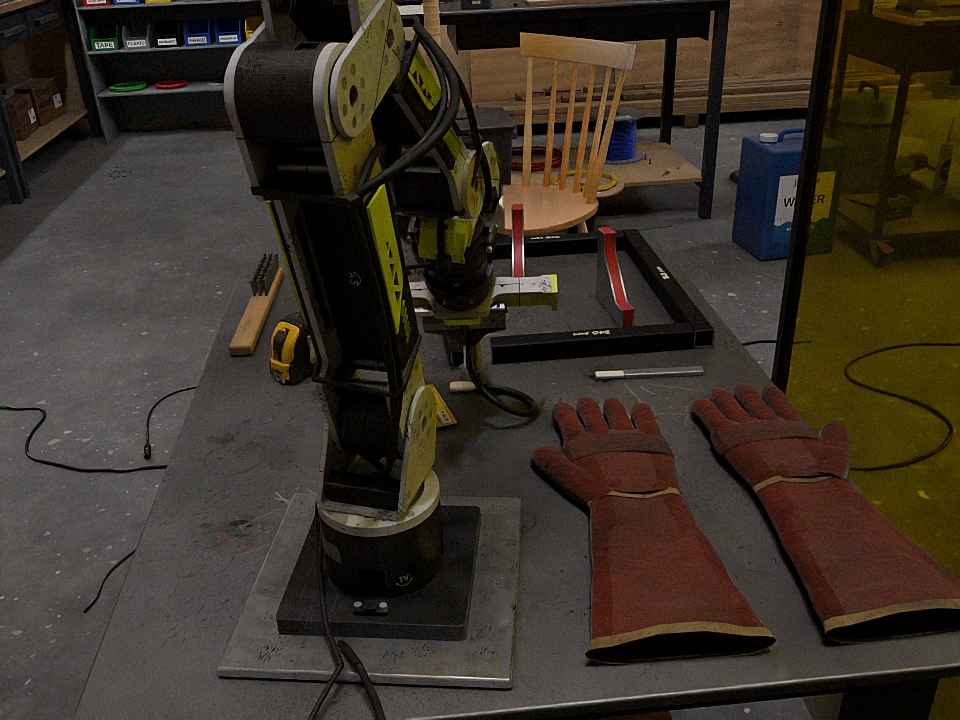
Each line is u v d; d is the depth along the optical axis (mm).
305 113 471
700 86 5380
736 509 789
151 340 2997
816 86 1340
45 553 2024
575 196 2763
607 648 643
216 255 3698
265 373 1052
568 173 3596
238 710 614
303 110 471
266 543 773
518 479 842
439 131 505
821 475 795
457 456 881
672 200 4103
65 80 5635
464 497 804
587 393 980
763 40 5806
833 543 716
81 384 2738
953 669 625
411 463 645
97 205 4389
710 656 639
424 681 623
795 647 645
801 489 780
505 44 3539
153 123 5768
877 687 667
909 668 624
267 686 632
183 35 5409
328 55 468
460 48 3530
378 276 532
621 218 3909
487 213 818
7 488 2259
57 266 3657
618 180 3529
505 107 5250
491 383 1009
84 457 2372
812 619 668
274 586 709
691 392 973
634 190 4261
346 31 555
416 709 609
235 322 1183
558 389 991
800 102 5303
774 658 636
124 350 2937
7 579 1950
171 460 894
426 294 861
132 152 5314
